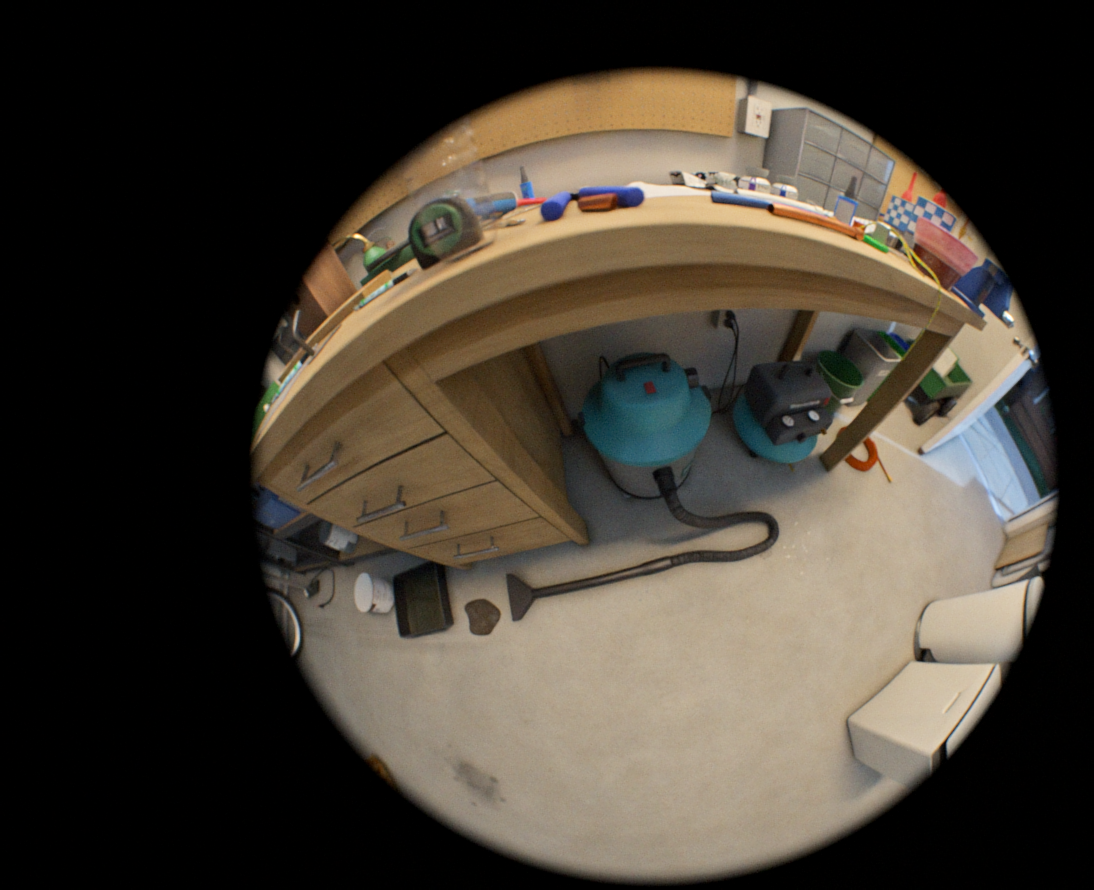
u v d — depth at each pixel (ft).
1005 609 0.912
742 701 2.176
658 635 2.581
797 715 2.008
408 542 1.705
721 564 2.932
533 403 2.432
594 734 2.012
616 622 2.649
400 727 1.559
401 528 1.468
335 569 2.576
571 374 3.166
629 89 0.512
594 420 2.281
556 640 2.531
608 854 1.006
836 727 1.829
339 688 1.473
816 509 3.203
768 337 3.392
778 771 1.648
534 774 1.653
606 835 1.216
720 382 4.089
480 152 0.674
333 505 0.914
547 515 2.002
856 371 3.430
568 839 1.112
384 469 0.927
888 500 3.213
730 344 3.394
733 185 1.136
